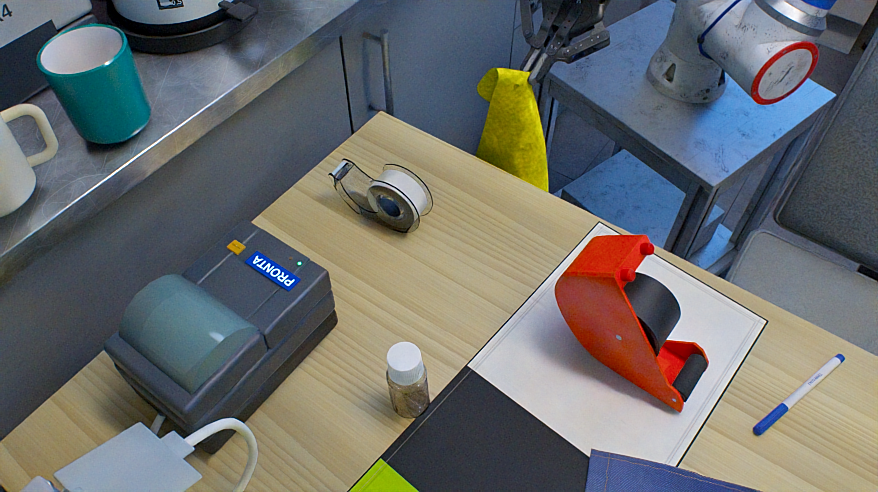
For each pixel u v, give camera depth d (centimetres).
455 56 118.1
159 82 71.5
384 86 96.7
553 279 75.7
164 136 66.0
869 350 101.4
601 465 61.7
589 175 154.7
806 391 66.2
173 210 77.4
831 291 107.6
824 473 61.6
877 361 69.2
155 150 65.8
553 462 62.3
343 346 70.3
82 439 63.5
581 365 68.8
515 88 80.2
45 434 63.7
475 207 82.8
